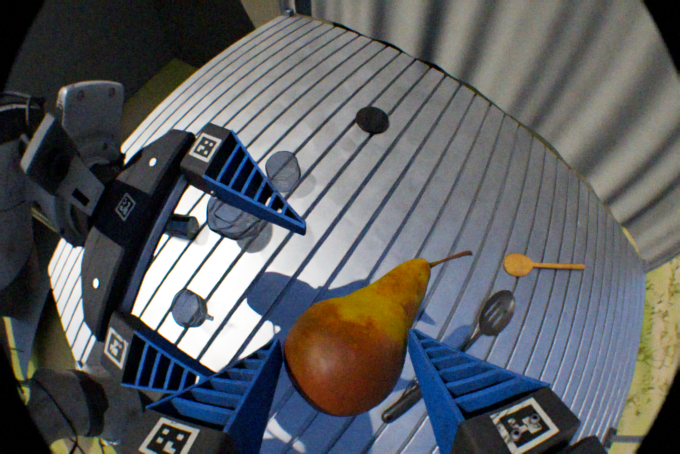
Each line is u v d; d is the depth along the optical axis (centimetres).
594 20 24.7
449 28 57.5
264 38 75.4
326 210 49.6
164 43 191.3
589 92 39.2
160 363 10.9
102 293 10.4
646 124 26.9
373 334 11.9
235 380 9.0
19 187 7.1
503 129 60.5
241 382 8.9
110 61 144.7
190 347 38.5
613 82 30.6
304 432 34.0
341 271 45.2
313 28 77.7
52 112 105.4
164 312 40.6
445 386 7.8
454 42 59.5
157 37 178.8
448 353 10.5
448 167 54.3
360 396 10.6
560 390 34.0
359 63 68.4
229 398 7.8
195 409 6.9
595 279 43.6
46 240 101.8
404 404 34.9
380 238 47.6
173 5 135.1
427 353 10.6
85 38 102.0
